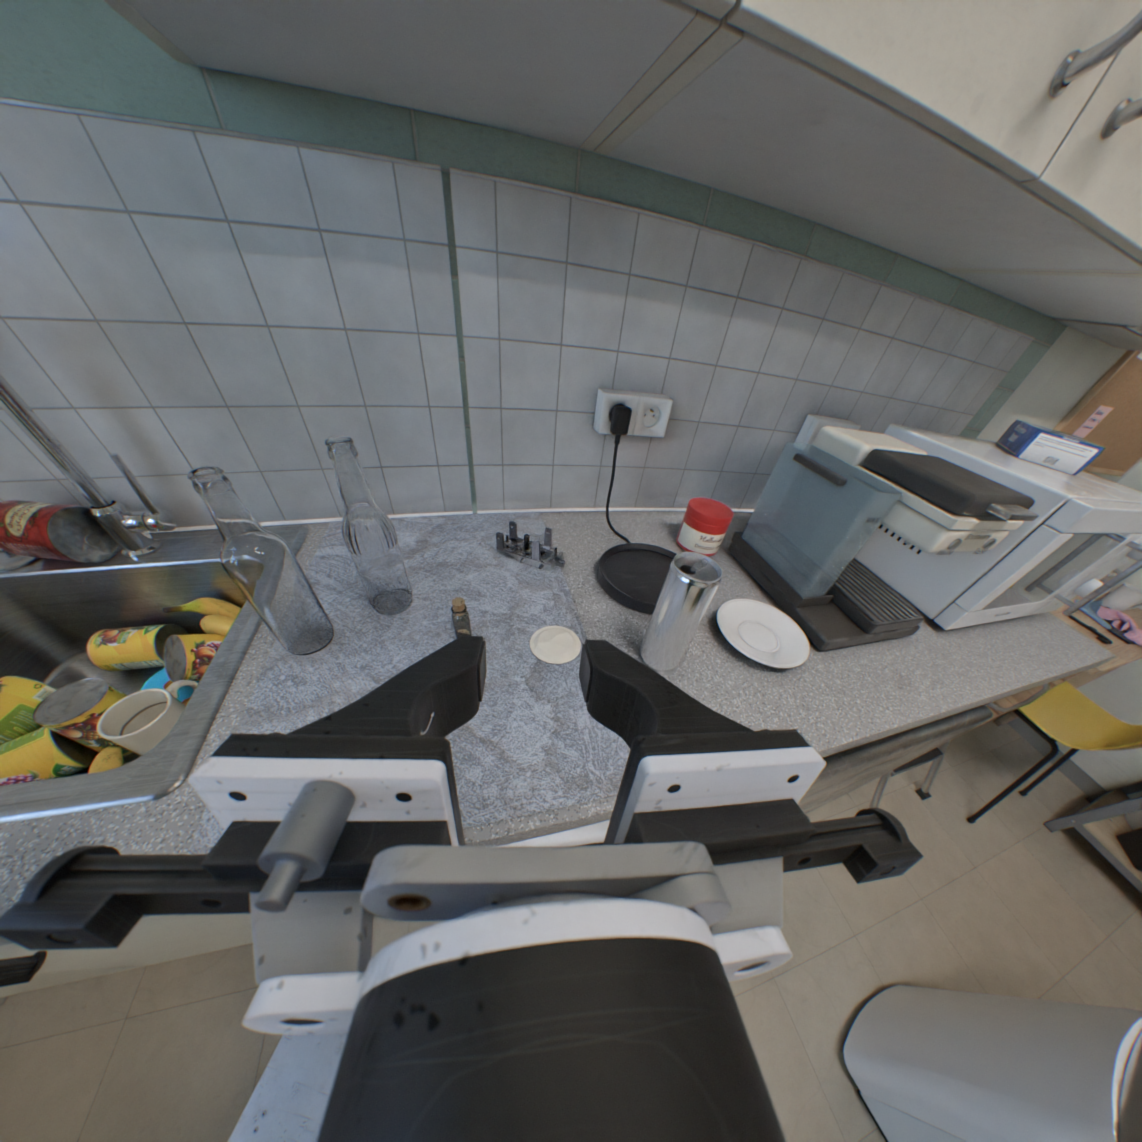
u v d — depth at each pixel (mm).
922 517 419
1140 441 1048
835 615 550
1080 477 563
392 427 548
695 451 715
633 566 601
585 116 301
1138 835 1081
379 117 325
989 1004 639
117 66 265
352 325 442
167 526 498
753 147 306
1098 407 879
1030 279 476
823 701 457
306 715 360
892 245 486
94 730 411
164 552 520
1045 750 1514
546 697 413
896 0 175
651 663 455
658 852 52
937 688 500
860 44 186
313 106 310
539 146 367
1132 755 1261
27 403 401
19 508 425
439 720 105
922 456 478
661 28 190
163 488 516
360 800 59
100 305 362
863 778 662
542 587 555
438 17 203
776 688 465
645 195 418
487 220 401
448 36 219
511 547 600
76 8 242
